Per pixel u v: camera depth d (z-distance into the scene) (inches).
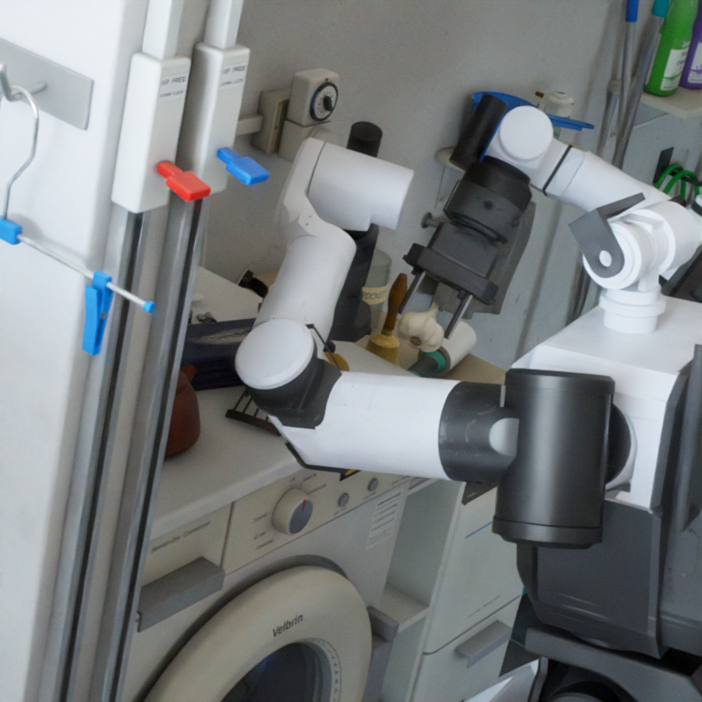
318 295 68.81
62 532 59.13
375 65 115.10
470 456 61.24
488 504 116.00
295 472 78.68
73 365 55.88
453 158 87.03
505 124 85.13
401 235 126.98
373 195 71.72
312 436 64.34
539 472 59.77
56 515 58.46
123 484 60.86
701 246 75.26
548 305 152.50
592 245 65.57
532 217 136.09
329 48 110.10
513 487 60.31
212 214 107.35
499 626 125.01
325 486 81.49
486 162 86.42
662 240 66.57
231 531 76.28
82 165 53.26
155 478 61.01
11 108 54.48
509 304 146.15
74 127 53.08
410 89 119.79
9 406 57.87
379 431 62.86
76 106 52.55
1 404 58.08
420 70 119.82
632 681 69.83
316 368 64.76
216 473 74.68
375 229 74.38
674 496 65.13
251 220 110.96
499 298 137.35
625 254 65.16
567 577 67.99
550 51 133.72
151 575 72.52
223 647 77.02
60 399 56.35
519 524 59.88
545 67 134.13
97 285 52.33
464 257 86.23
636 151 154.08
